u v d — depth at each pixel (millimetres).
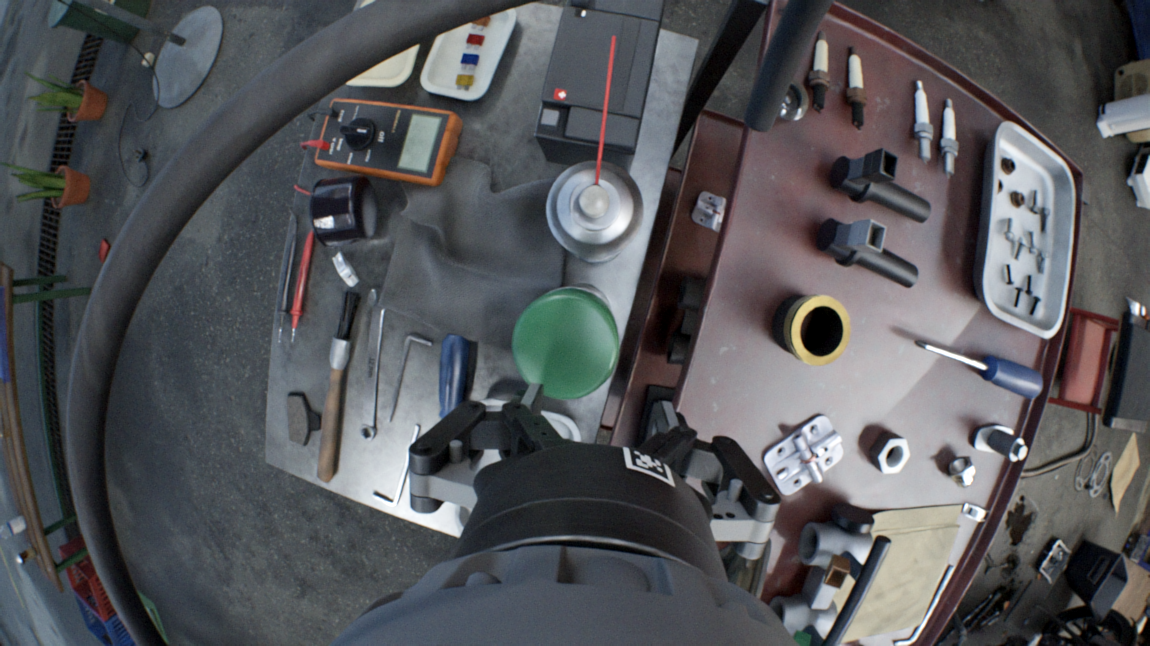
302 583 1314
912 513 343
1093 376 980
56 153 1126
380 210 461
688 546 88
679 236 628
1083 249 1010
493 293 453
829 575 283
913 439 334
